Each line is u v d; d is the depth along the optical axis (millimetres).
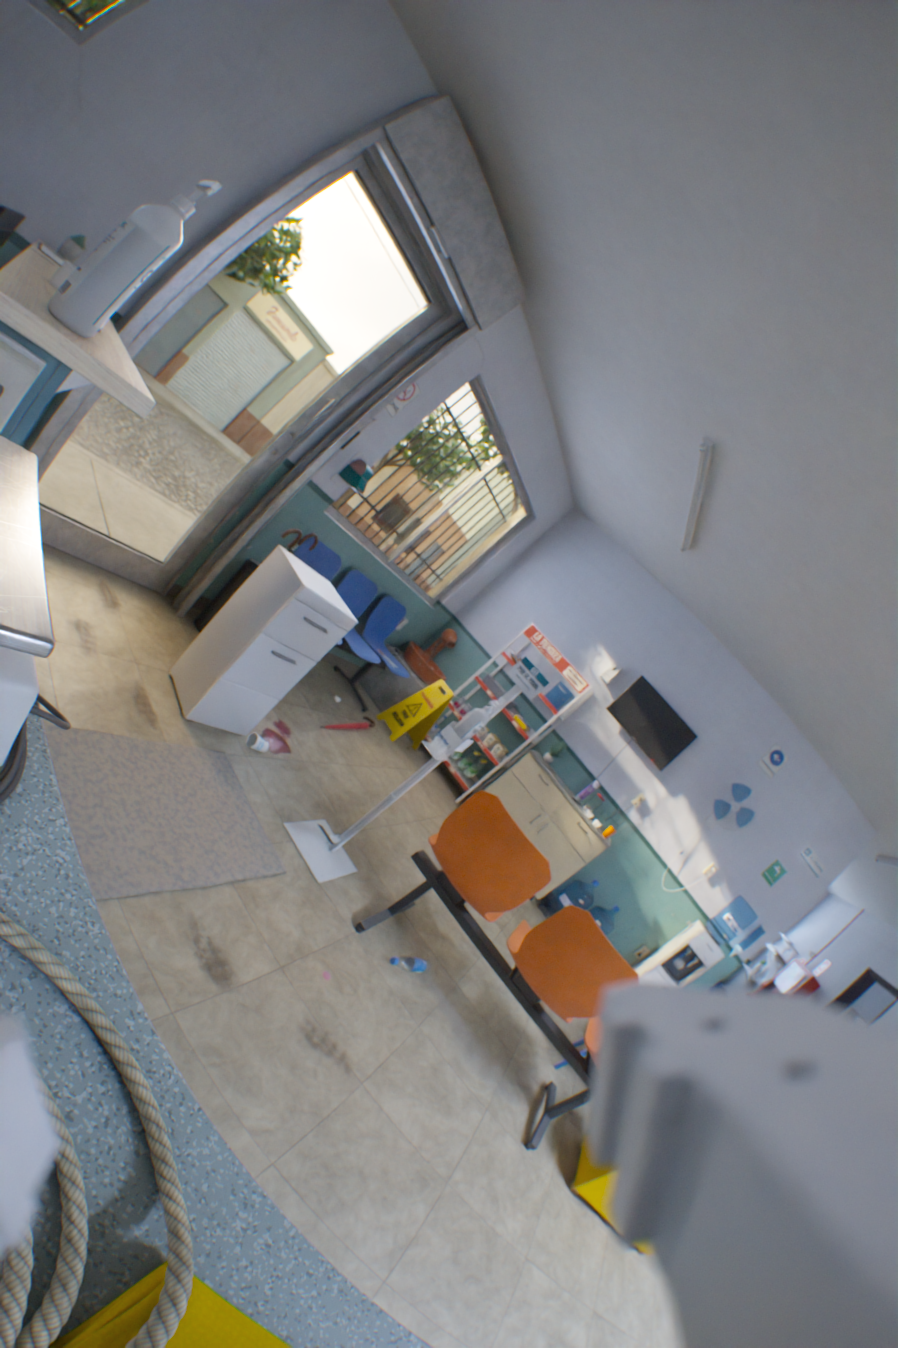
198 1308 64
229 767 1927
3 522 204
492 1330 503
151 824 1350
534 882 1599
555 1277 765
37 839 215
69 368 360
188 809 1546
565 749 4193
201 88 669
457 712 4284
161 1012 901
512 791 3873
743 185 710
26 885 189
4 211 447
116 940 956
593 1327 564
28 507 234
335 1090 1081
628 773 3945
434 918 2346
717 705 3753
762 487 1904
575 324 2089
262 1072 971
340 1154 891
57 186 706
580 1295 706
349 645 3145
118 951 937
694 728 3798
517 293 2029
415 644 4635
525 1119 1484
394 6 571
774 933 3151
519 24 526
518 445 3356
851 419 1122
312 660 2081
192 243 1202
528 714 4377
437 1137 1149
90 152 673
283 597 1800
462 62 798
